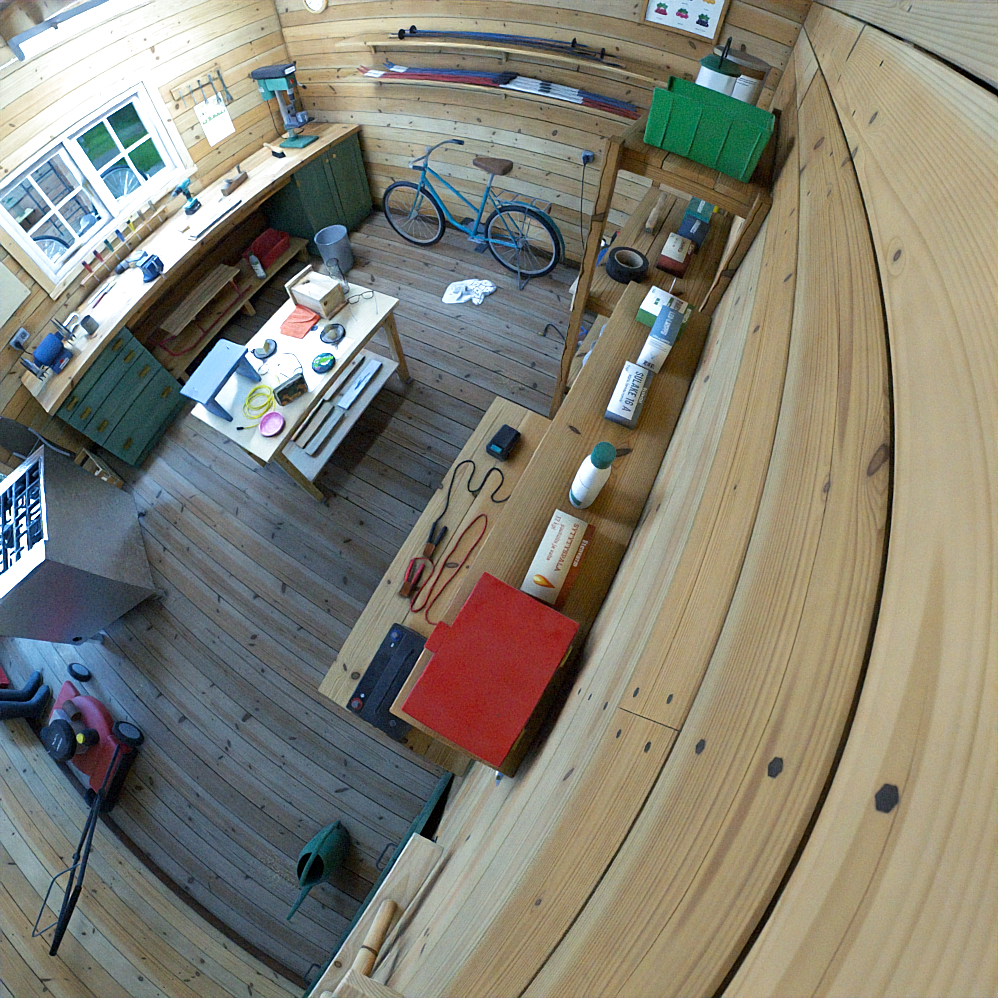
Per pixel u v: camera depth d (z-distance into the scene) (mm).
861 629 112
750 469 287
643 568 480
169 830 1595
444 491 1428
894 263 156
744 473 296
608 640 466
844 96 289
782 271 387
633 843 170
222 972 1113
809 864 76
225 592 2110
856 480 150
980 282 90
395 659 1070
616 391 707
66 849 1148
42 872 939
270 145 2262
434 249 3062
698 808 144
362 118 2418
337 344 1863
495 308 2824
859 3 273
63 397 1594
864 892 56
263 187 2133
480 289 2881
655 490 648
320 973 773
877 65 203
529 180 2465
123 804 1611
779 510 215
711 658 218
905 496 114
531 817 347
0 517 1337
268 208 2725
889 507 125
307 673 1981
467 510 1406
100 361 1759
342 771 1813
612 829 197
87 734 1517
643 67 1437
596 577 622
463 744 467
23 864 895
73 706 1617
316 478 2358
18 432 1701
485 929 251
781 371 295
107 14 739
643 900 131
